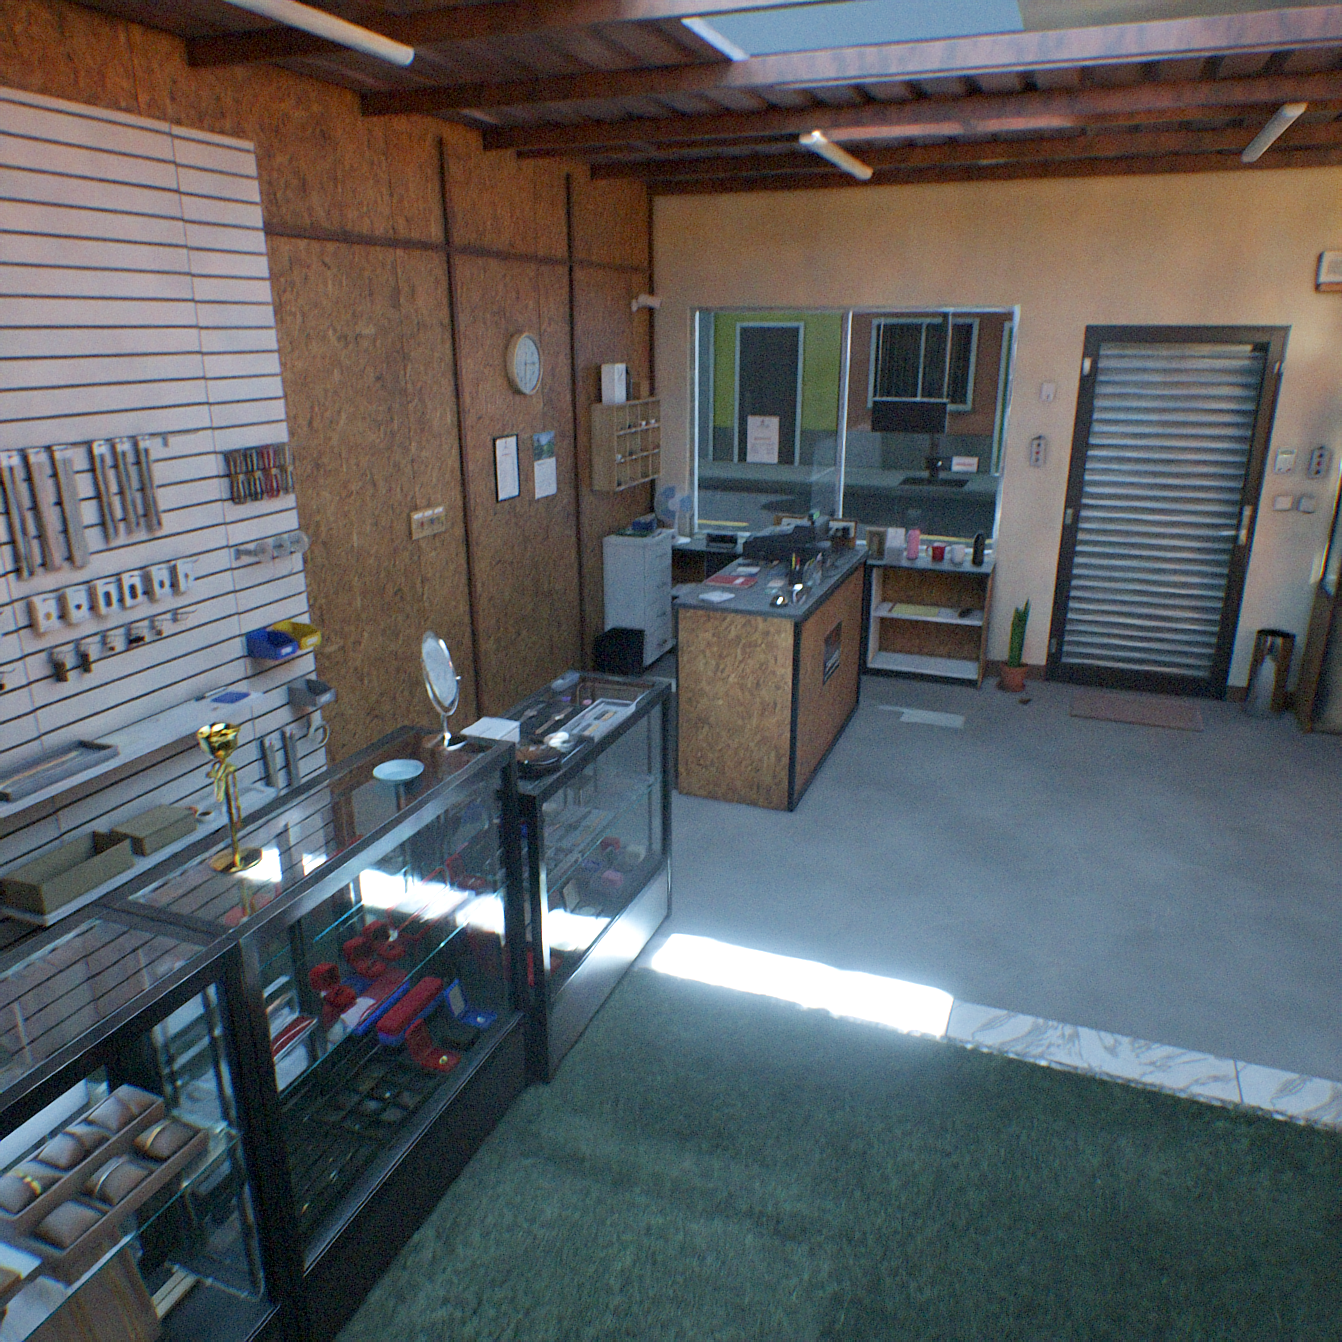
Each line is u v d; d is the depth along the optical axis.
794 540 5.445
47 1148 1.815
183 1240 2.172
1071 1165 2.787
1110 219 5.694
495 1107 2.886
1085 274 5.815
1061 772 5.240
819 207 6.210
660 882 3.809
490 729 3.061
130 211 3.047
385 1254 2.443
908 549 6.507
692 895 4.113
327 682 4.174
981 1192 2.700
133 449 3.149
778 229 6.331
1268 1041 3.278
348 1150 2.459
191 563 3.367
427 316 4.518
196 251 3.284
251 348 3.544
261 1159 1.986
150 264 3.131
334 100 3.837
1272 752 5.486
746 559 5.494
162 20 3.013
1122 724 5.868
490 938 3.213
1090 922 3.929
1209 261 5.588
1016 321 6.070
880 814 4.792
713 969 3.637
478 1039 2.868
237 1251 2.212
